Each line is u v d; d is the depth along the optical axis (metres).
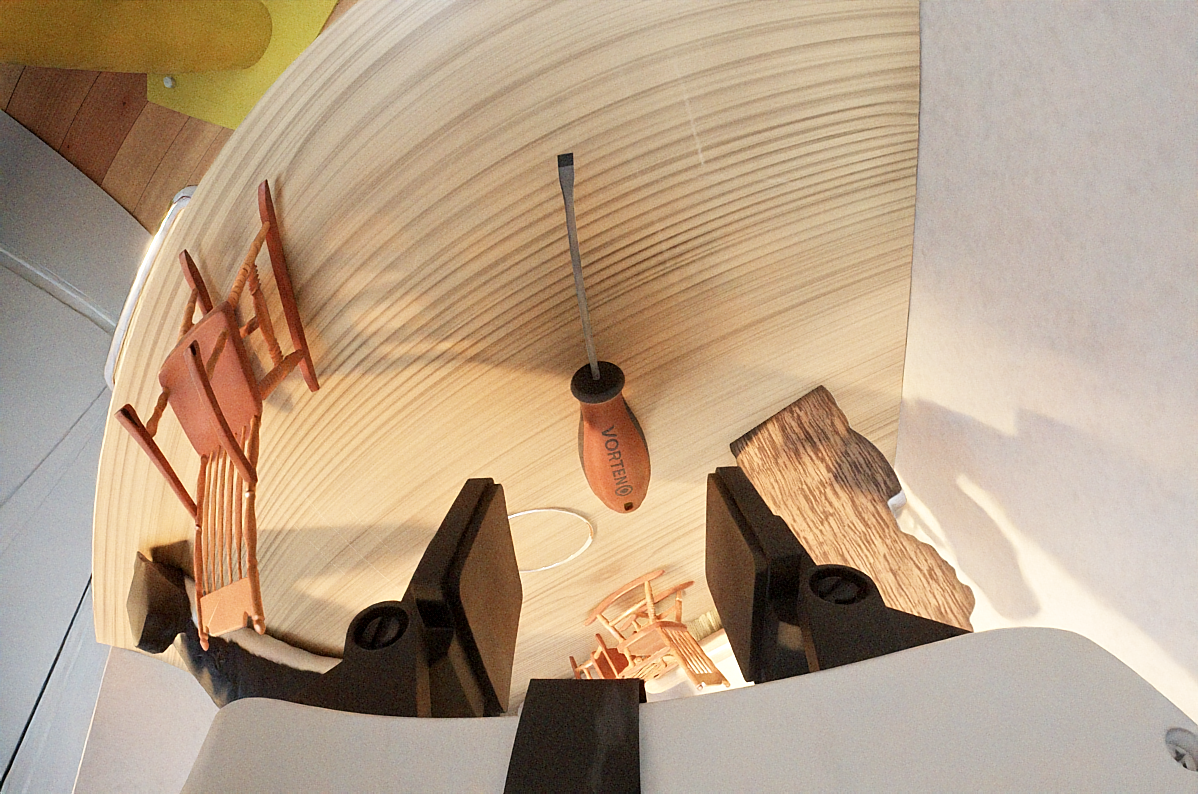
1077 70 0.064
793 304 0.169
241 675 0.069
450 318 0.103
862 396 0.244
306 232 0.050
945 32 0.087
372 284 0.079
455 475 0.147
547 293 0.116
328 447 0.100
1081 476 0.142
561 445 0.167
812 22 0.082
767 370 0.193
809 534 0.194
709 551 0.104
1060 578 0.183
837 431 0.206
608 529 0.230
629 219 0.111
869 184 0.137
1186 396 0.088
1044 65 0.070
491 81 0.060
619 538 0.242
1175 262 0.074
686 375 0.172
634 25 0.066
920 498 0.321
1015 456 0.178
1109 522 0.137
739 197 0.122
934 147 0.125
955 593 0.168
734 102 0.096
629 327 0.142
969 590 0.167
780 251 0.146
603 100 0.080
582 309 0.113
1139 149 0.065
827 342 0.196
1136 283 0.087
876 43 0.093
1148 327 0.090
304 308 0.065
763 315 0.166
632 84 0.080
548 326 0.125
